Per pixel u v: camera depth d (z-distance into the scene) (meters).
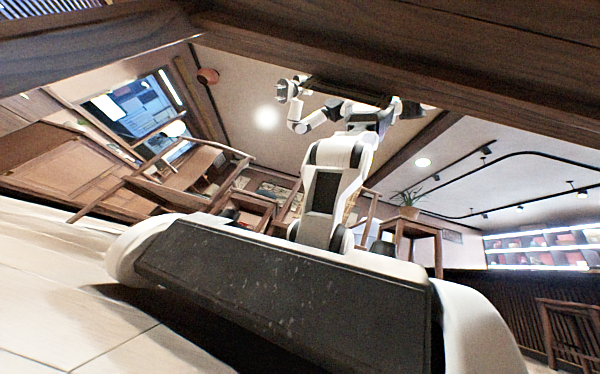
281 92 0.835
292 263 0.268
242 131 3.731
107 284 0.339
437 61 0.379
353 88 0.490
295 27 0.396
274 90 2.620
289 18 0.384
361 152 0.527
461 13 0.310
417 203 4.343
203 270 0.289
